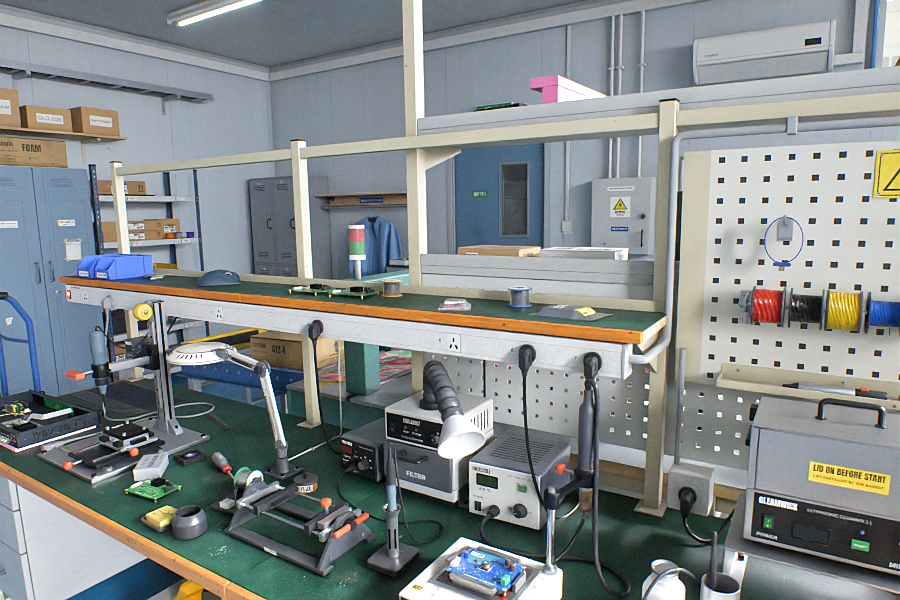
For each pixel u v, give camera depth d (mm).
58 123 4324
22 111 4183
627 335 1019
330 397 1898
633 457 1377
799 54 3560
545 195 4773
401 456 1314
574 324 1085
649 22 4165
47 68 4237
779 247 1068
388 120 5504
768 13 3768
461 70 5021
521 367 1113
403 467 1337
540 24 4542
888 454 801
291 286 1717
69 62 4574
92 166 4343
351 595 1000
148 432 1612
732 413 1205
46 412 1916
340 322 1385
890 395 1006
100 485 1417
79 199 4298
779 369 1096
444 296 1467
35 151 4080
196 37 5116
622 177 4429
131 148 5054
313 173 6109
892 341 995
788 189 1047
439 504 1312
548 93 1320
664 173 1159
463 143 1396
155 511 1249
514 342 1144
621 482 1359
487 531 1197
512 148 4915
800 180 1035
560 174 4686
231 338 2728
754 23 3819
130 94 5008
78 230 4311
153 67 5162
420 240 1562
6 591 1756
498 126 1389
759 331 1107
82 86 4672
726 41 3748
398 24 4890
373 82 5533
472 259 1480
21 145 4001
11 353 3992
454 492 1285
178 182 5456
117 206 2232
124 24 4705
